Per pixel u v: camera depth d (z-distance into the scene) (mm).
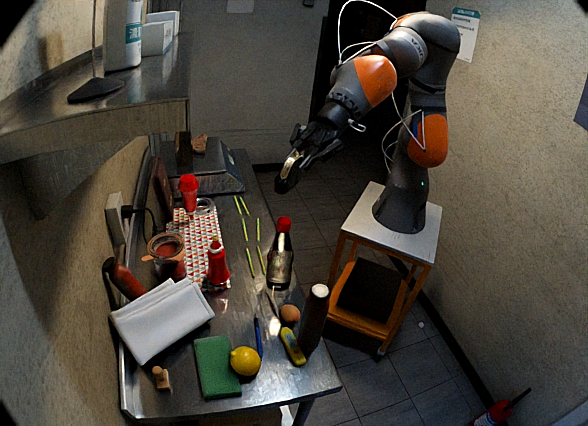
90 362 421
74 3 331
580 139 806
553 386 928
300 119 2783
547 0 715
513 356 1197
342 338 1680
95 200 601
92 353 442
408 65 773
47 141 226
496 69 1133
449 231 1642
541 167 1023
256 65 2344
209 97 2388
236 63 2280
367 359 1583
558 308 967
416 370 1539
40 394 225
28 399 194
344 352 1608
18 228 261
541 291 1064
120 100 252
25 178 273
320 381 669
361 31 4202
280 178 657
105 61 357
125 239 742
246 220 1100
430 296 1839
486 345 1382
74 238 459
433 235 1269
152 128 267
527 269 1143
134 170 1085
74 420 284
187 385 611
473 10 1132
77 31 386
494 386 1295
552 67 840
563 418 807
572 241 904
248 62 2306
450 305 1664
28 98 259
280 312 787
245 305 819
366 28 4032
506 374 1226
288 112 2704
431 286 1826
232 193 1221
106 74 363
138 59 394
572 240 904
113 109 241
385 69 701
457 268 1599
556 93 863
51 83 324
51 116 222
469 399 1381
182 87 289
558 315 964
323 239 2328
